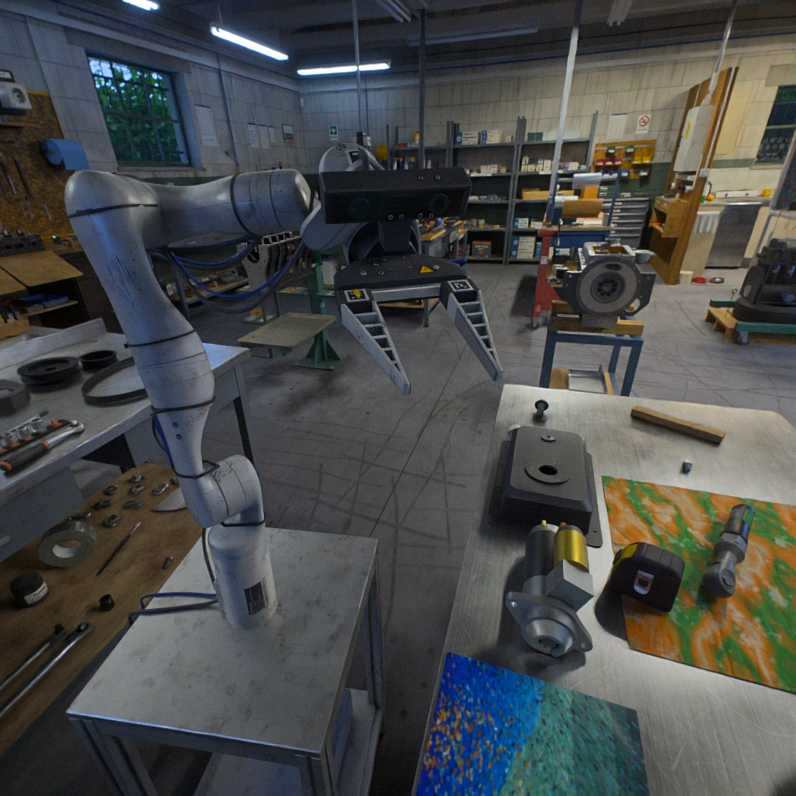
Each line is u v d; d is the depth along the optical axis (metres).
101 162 4.646
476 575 0.758
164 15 5.170
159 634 0.837
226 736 0.688
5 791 1.245
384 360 0.318
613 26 6.294
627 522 0.864
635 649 0.644
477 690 0.597
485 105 7.091
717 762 0.529
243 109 6.539
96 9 4.459
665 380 3.398
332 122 7.857
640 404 1.282
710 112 5.171
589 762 0.528
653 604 0.697
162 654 0.803
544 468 1.021
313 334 3.258
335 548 1.005
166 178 5.397
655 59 6.284
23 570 1.574
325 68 7.171
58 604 1.448
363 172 0.369
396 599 1.724
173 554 1.611
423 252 4.401
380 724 1.246
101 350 1.634
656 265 6.630
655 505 0.905
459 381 3.470
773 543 0.816
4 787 1.253
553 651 0.624
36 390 1.418
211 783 1.031
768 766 0.525
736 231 6.358
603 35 6.361
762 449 1.076
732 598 0.717
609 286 2.291
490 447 1.100
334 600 0.886
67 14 4.212
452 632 0.668
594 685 0.603
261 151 7.013
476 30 5.484
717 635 0.663
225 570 0.771
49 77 4.127
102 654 1.331
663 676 0.613
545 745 0.542
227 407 3.159
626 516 0.878
